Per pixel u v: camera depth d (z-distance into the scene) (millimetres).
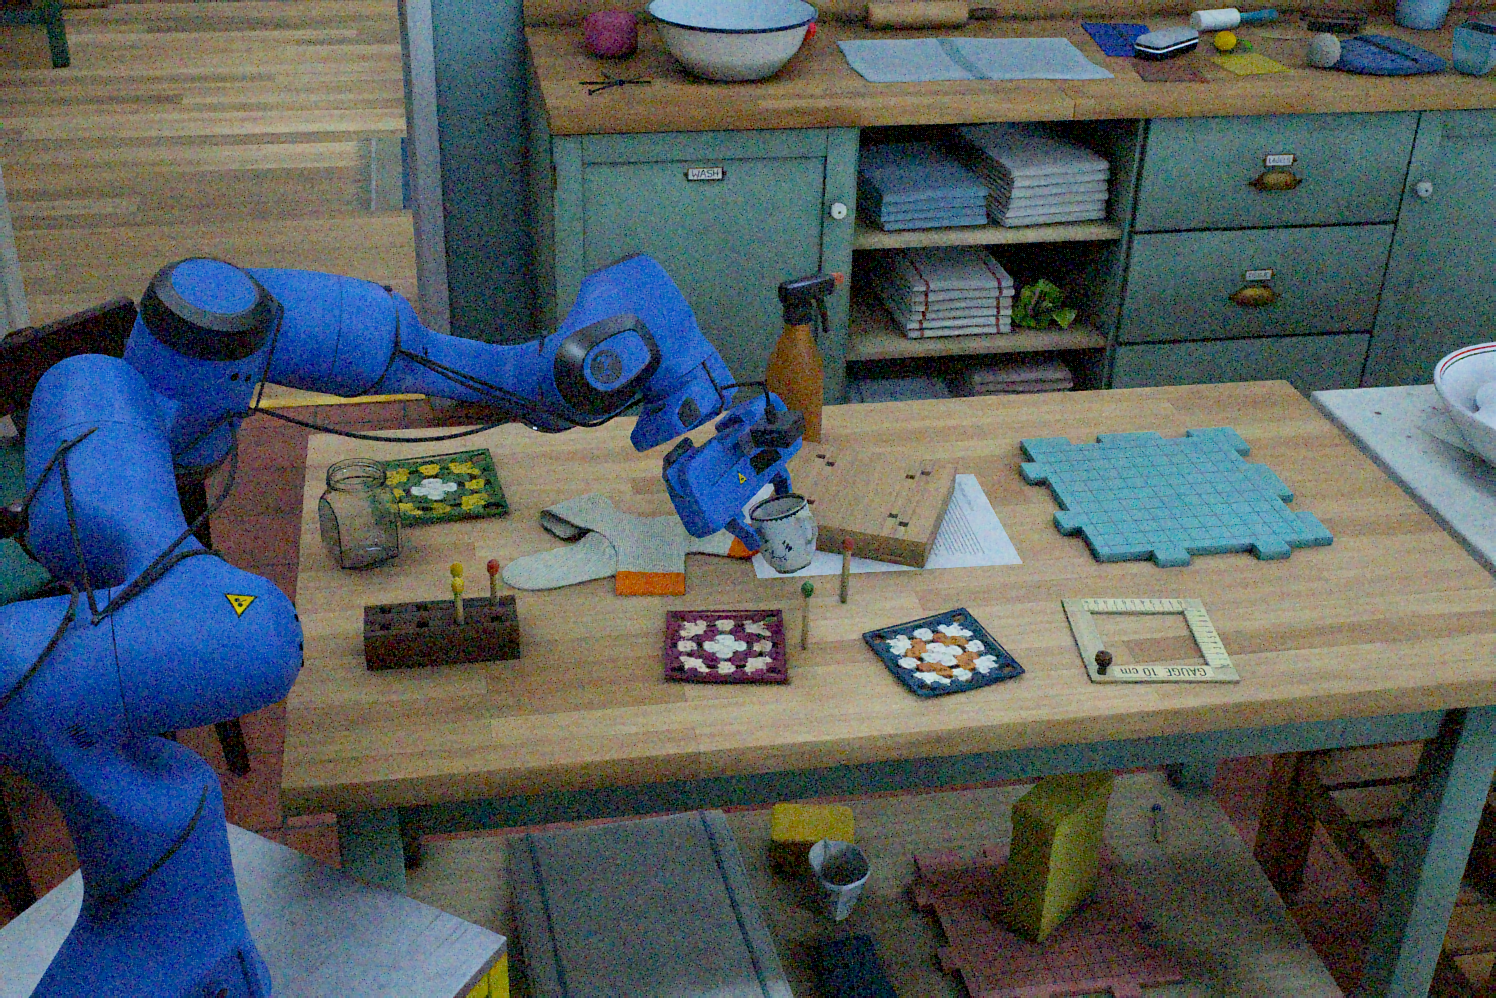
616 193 3239
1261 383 2344
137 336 1431
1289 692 1711
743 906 2154
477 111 3773
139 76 6436
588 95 3237
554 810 1682
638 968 2054
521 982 2188
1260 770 2965
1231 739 1799
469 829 1674
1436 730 1846
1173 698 1697
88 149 5686
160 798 1275
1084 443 2173
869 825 2473
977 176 3594
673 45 3309
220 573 1264
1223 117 3382
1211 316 3596
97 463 1308
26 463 1345
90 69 6501
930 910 2324
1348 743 1832
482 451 2109
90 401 1350
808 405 2093
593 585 1848
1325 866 2754
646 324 1706
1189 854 2438
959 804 2520
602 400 1673
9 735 1196
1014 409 2252
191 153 5678
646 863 2220
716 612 1798
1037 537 1964
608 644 1751
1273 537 1955
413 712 1642
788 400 2086
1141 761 1791
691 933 2108
